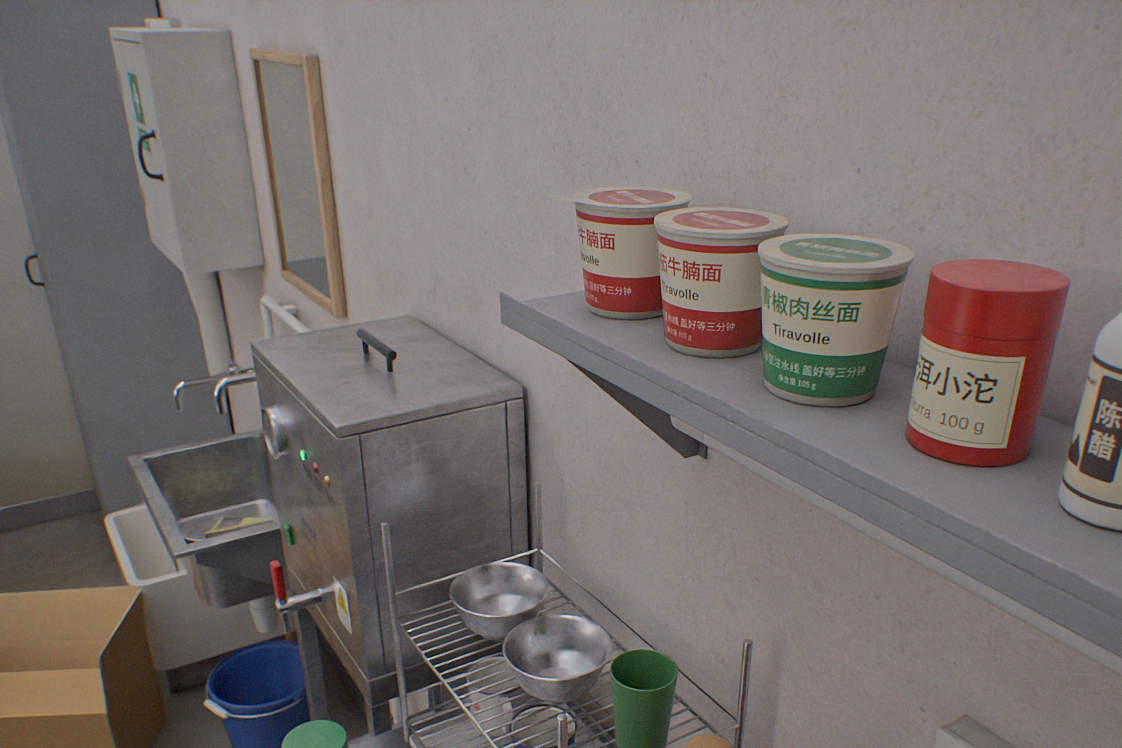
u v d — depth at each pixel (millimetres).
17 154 2911
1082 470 546
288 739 1247
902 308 786
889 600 878
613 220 862
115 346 3146
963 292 583
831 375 699
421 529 1388
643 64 996
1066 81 629
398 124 1569
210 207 2404
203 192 2383
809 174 838
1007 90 665
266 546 2066
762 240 765
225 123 2349
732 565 1073
